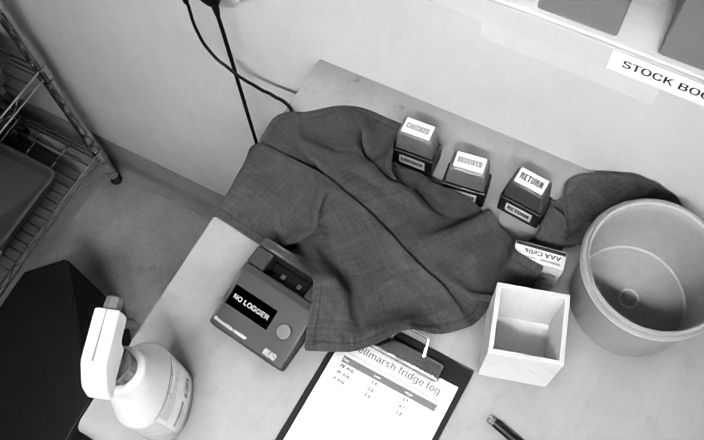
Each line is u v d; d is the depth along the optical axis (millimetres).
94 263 1916
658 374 847
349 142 990
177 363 813
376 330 872
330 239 941
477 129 1004
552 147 969
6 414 1356
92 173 2036
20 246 1948
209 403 859
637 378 847
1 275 1914
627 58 426
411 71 983
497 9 447
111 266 1910
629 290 891
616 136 882
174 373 788
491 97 943
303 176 967
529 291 796
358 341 871
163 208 1977
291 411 851
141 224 1959
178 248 1923
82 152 1879
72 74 1633
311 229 942
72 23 1396
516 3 442
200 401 861
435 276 884
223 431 845
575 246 923
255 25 1078
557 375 853
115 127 1798
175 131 1615
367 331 876
